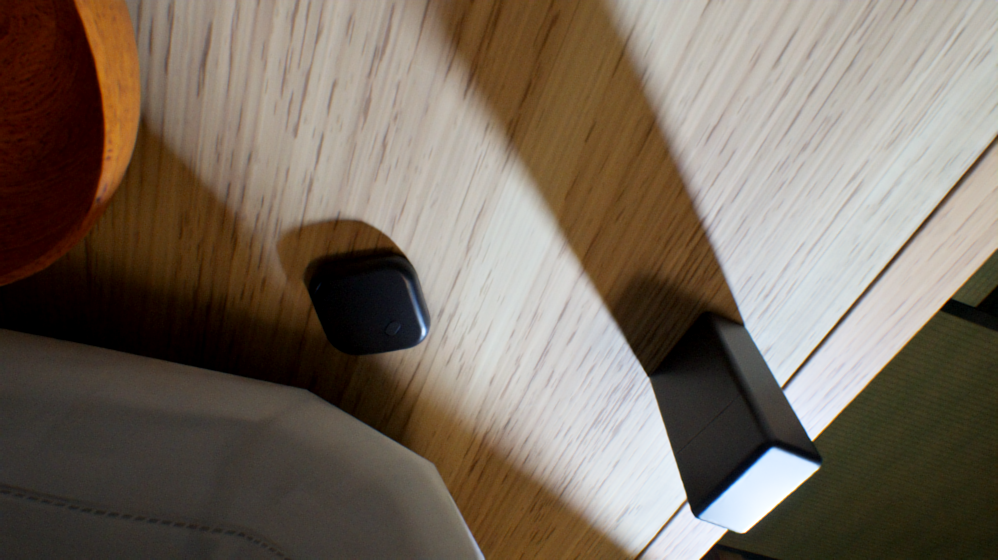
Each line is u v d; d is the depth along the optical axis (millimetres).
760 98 167
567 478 257
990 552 1593
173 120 172
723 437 173
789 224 189
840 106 168
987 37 158
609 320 210
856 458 1393
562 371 223
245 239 193
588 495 263
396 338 205
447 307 208
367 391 230
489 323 211
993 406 1299
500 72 164
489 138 174
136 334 215
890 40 159
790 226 189
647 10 155
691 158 177
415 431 242
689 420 191
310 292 196
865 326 210
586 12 155
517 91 167
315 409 189
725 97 167
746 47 160
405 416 237
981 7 154
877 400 1291
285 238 193
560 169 179
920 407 1302
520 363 221
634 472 254
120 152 125
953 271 197
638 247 194
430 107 169
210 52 161
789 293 203
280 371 224
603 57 162
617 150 176
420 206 186
